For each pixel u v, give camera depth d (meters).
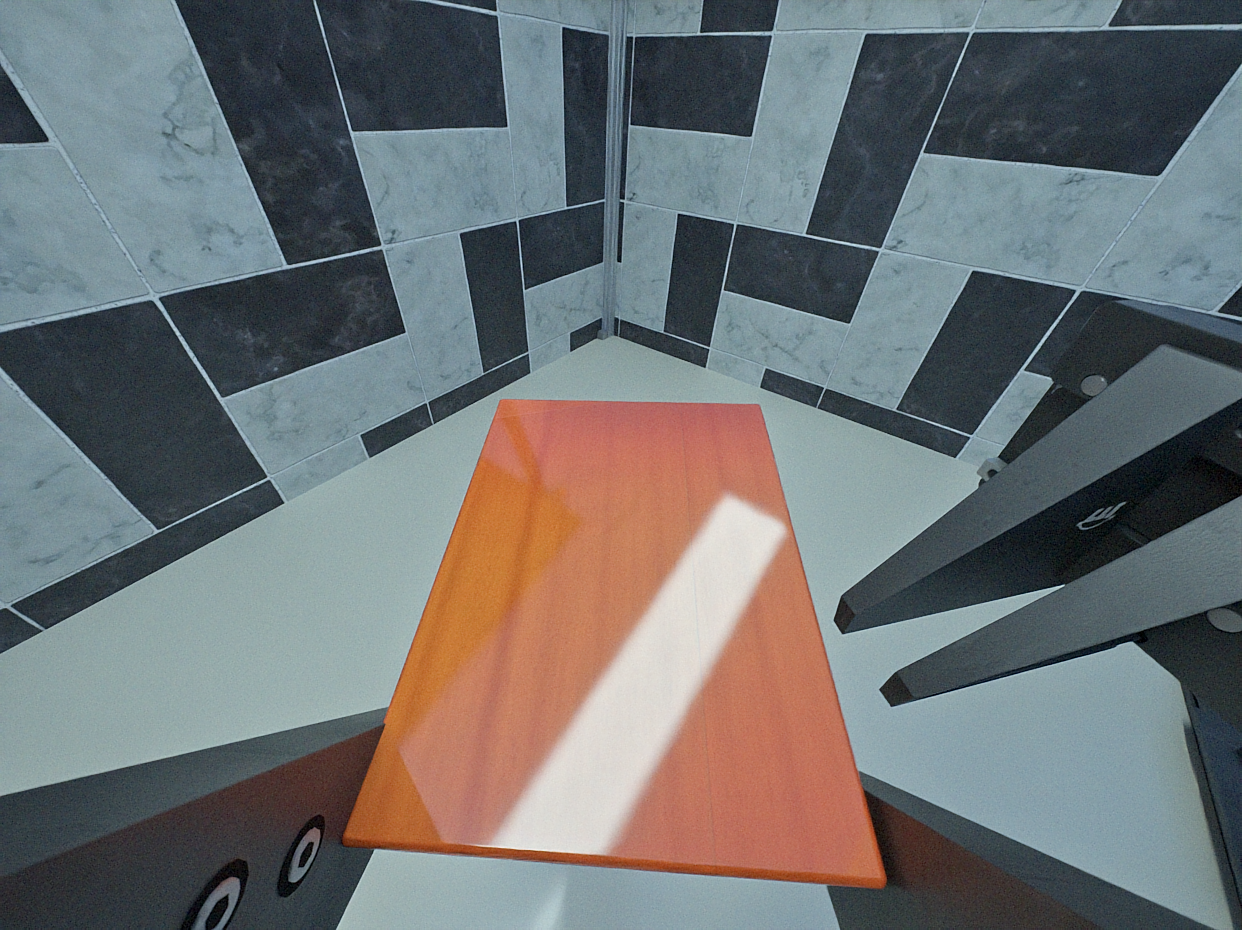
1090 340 0.118
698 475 0.115
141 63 0.340
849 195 0.616
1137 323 0.109
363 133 0.475
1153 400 0.099
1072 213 0.501
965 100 0.507
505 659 0.085
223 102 0.384
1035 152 0.495
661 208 0.788
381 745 0.075
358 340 0.563
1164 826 0.349
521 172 0.654
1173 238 0.468
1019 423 0.631
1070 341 0.556
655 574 0.096
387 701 0.397
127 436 0.423
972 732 0.397
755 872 0.064
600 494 0.112
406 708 0.079
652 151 0.748
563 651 0.085
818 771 0.071
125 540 0.455
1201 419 0.093
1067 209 0.502
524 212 0.689
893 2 0.502
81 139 0.333
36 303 0.347
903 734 0.393
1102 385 0.117
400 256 0.562
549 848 0.066
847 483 0.648
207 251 0.415
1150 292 0.496
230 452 0.499
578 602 0.092
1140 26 0.417
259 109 0.403
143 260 0.384
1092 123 0.462
